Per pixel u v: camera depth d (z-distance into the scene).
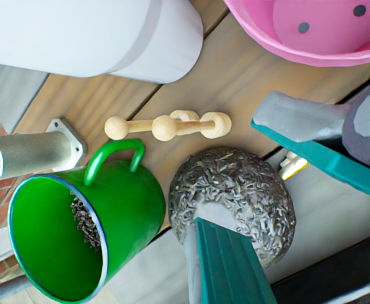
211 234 0.088
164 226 0.255
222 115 0.195
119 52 0.125
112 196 0.186
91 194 0.173
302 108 0.058
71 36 0.098
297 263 0.206
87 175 0.175
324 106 0.051
